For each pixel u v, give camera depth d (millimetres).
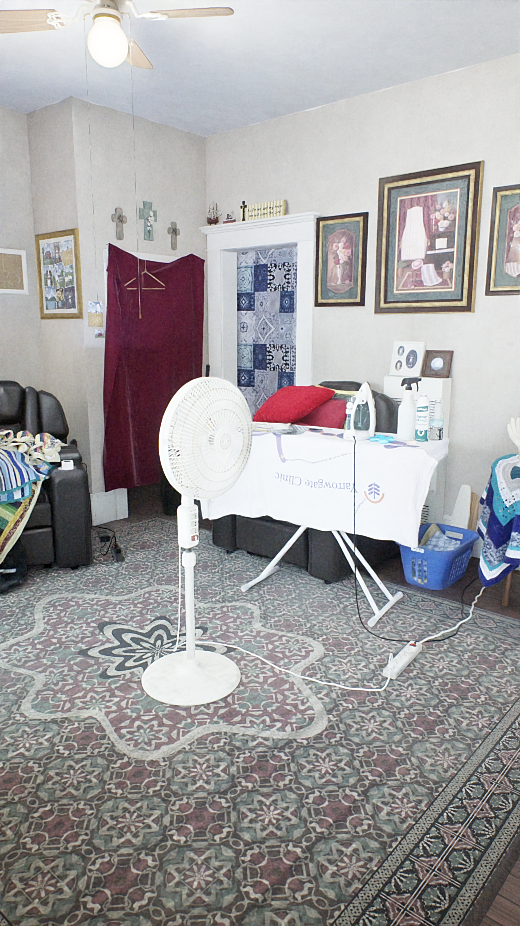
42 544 3707
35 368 4820
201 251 5185
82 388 4579
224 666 2698
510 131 3590
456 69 3727
